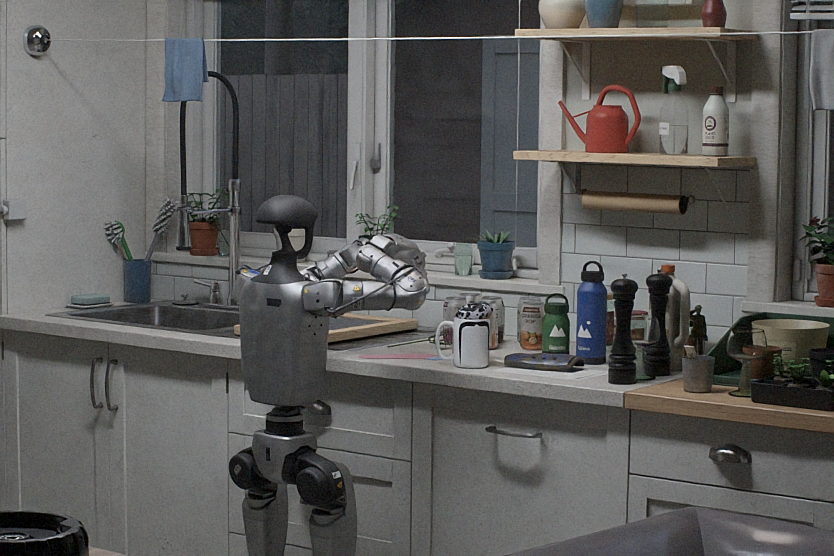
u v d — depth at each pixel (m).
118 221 5.509
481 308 4.245
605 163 4.648
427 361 4.372
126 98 5.550
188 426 4.796
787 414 3.704
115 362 4.926
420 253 4.306
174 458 4.837
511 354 4.300
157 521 4.896
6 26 5.143
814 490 3.710
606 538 3.380
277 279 4.100
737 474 3.816
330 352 4.509
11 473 5.243
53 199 5.340
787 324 4.295
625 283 4.016
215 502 4.746
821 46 3.760
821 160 4.389
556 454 4.100
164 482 4.868
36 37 5.186
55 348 5.081
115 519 4.986
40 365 5.138
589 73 4.659
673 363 4.240
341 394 4.468
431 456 4.306
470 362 4.249
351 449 4.452
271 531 4.296
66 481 5.109
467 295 4.760
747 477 3.802
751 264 4.408
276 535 4.310
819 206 4.401
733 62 4.408
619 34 4.350
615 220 4.643
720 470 3.840
